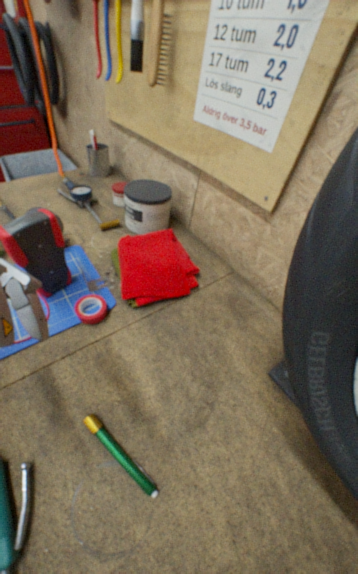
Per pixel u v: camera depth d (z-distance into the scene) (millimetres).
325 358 134
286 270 423
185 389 340
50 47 792
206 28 313
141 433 292
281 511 247
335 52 211
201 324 424
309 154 303
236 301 474
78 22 621
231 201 464
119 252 461
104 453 270
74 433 279
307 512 248
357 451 142
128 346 374
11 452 251
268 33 252
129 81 532
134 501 240
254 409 333
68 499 231
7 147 1230
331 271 106
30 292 180
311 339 132
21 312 165
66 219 584
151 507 239
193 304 453
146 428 297
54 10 715
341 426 146
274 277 454
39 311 177
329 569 211
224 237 527
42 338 170
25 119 1186
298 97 266
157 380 344
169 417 311
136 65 425
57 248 365
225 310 454
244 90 319
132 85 530
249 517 241
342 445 147
